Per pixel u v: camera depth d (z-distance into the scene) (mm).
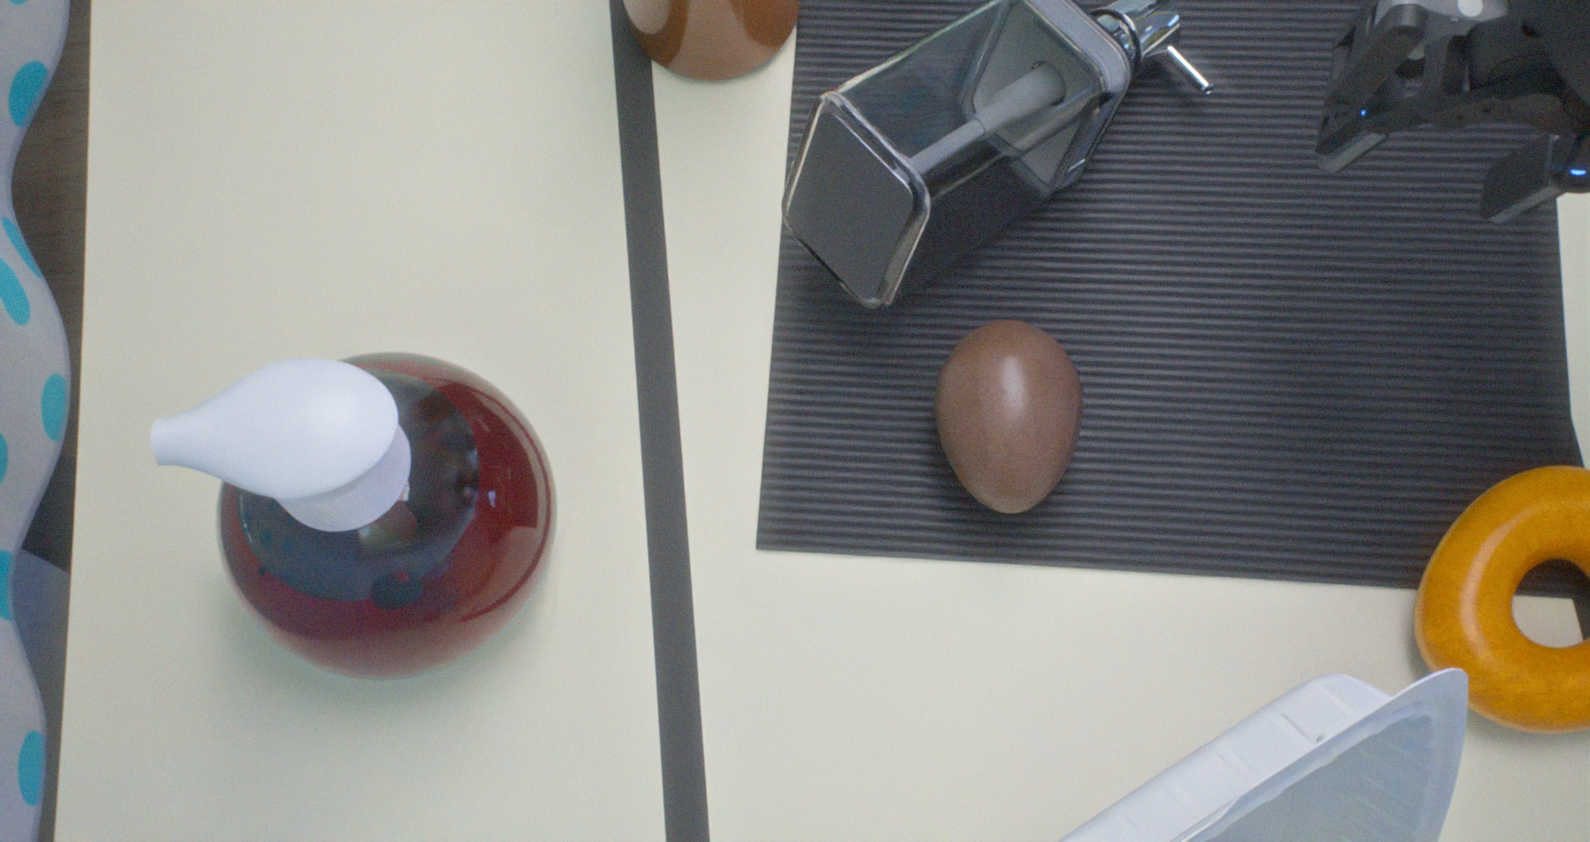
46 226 1593
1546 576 700
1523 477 679
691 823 686
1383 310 738
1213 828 478
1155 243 753
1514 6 547
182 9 814
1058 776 686
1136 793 498
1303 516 712
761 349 749
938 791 686
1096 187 762
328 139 790
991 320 745
